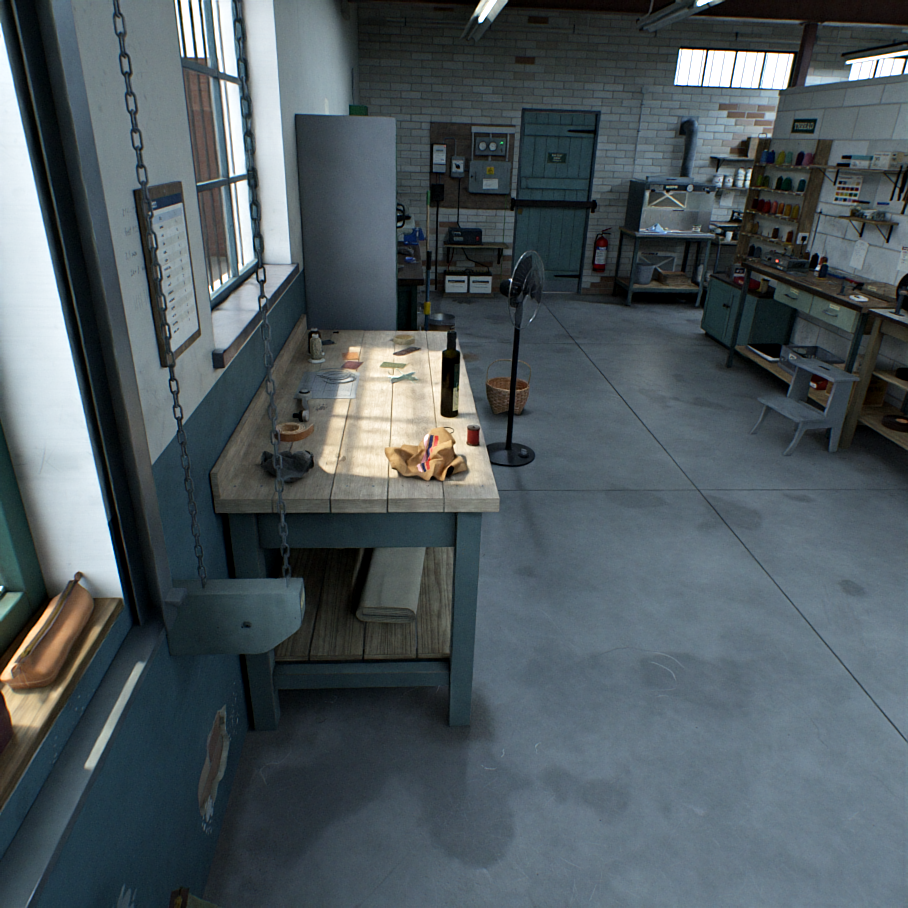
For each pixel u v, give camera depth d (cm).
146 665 114.6
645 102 760.0
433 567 256.9
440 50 726.4
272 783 197.1
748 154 775.8
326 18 427.2
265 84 265.4
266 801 191.8
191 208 157.4
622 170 789.1
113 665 113.8
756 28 735.7
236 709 200.5
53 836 86.1
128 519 116.8
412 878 173.1
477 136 762.3
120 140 118.0
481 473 192.3
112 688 109.1
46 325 98.7
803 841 185.7
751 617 273.6
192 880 159.0
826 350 508.9
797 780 203.6
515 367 382.7
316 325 344.2
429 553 265.4
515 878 173.9
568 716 223.5
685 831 187.3
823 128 534.5
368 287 337.7
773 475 393.1
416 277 446.3
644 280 789.8
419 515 187.1
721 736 217.9
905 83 447.1
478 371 552.1
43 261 95.0
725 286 626.4
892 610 280.6
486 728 217.9
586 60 738.9
